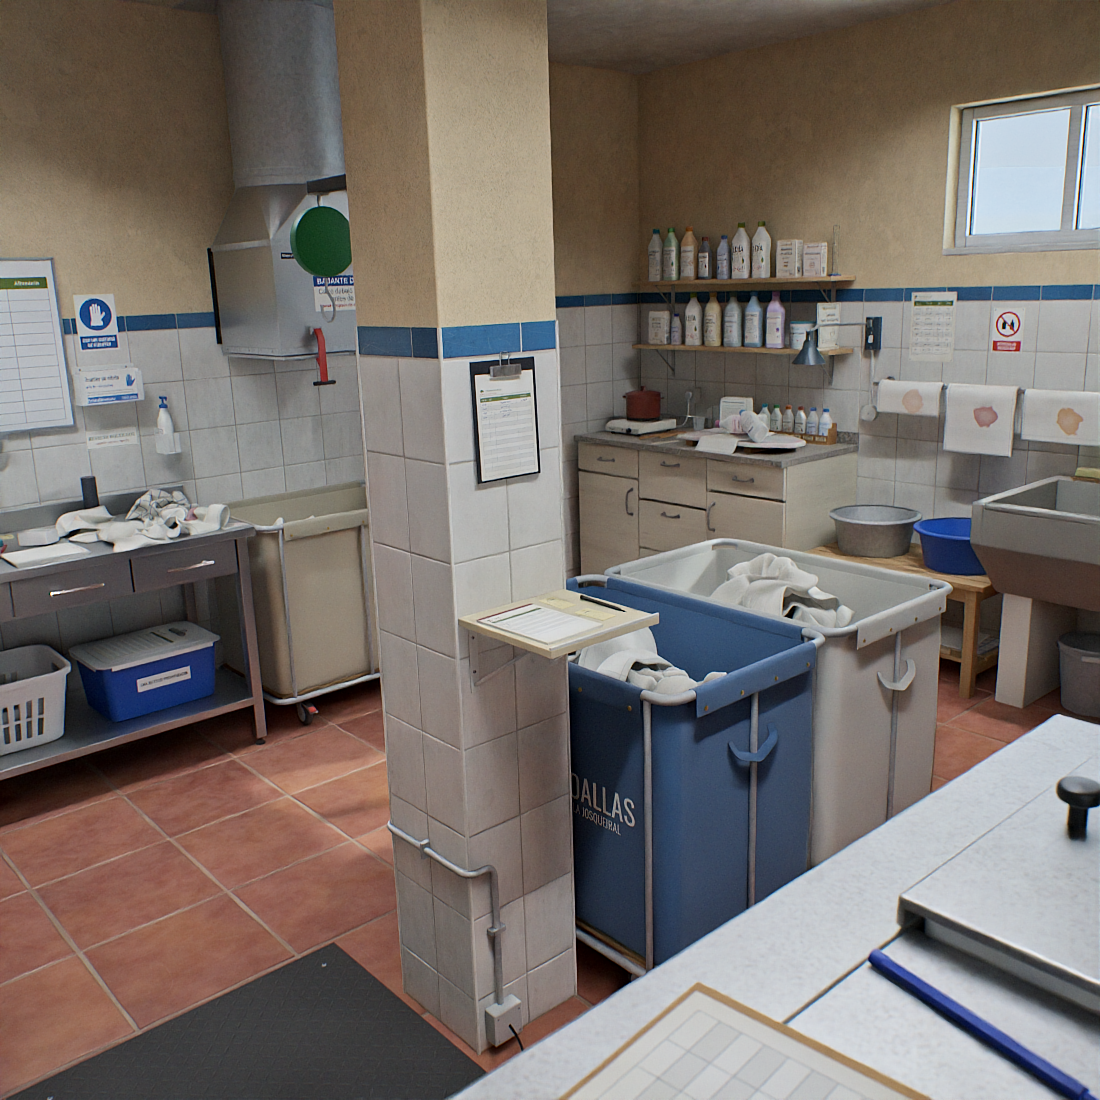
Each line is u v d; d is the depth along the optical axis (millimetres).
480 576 2189
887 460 4949
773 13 4429
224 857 3293
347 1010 2510
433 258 1995
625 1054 517
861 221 4825
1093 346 4174
